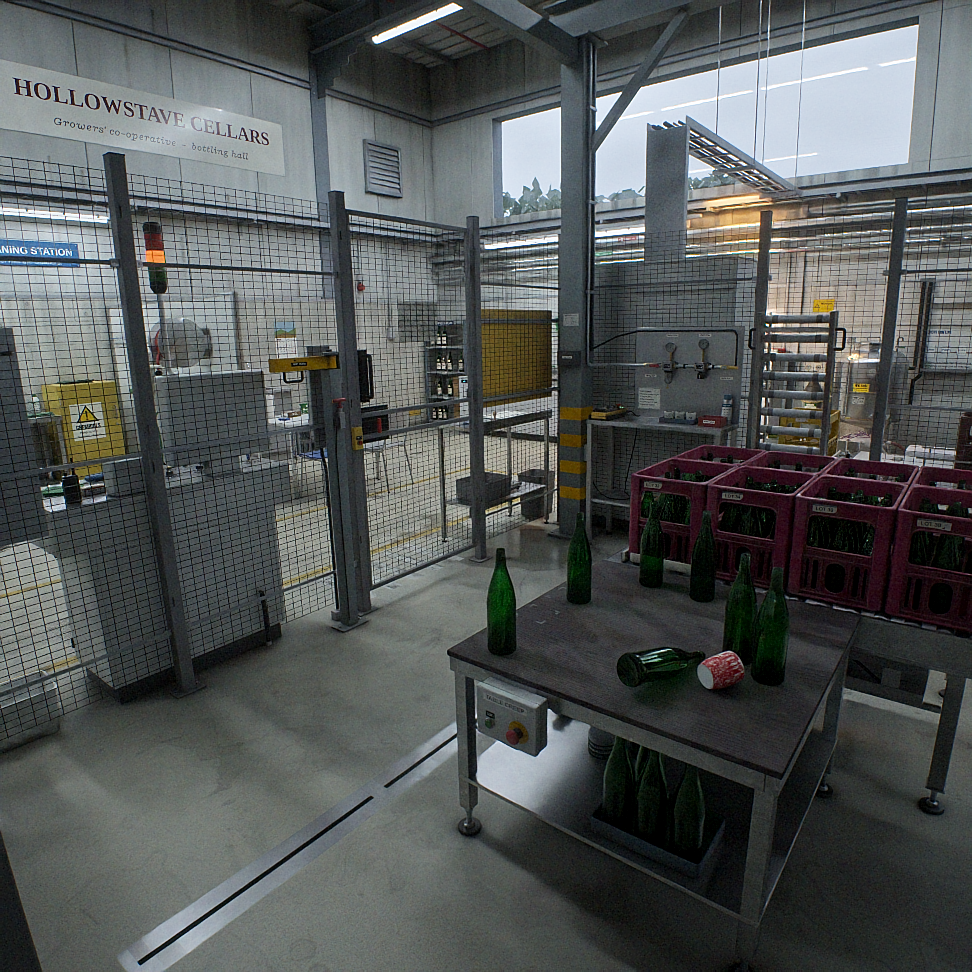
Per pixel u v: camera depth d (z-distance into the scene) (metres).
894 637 2.020
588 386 4.740
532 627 2.047
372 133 9.158
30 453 2.338
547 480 5.109
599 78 8.221
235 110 7.529
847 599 2.117
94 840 2.017
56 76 6.043
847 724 2.555
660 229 4.593
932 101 6.175
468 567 4.387
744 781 1.404
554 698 1.698
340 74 8.028
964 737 2.438
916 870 1.837
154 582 2.828
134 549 2.740
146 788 2.264
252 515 3.177
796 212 7.153
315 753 2.459
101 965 1.593
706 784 1.936
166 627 2.897
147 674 2.852
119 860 1.938
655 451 4.770
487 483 4.731
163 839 2.026
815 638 1.925
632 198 8.292
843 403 6.578
